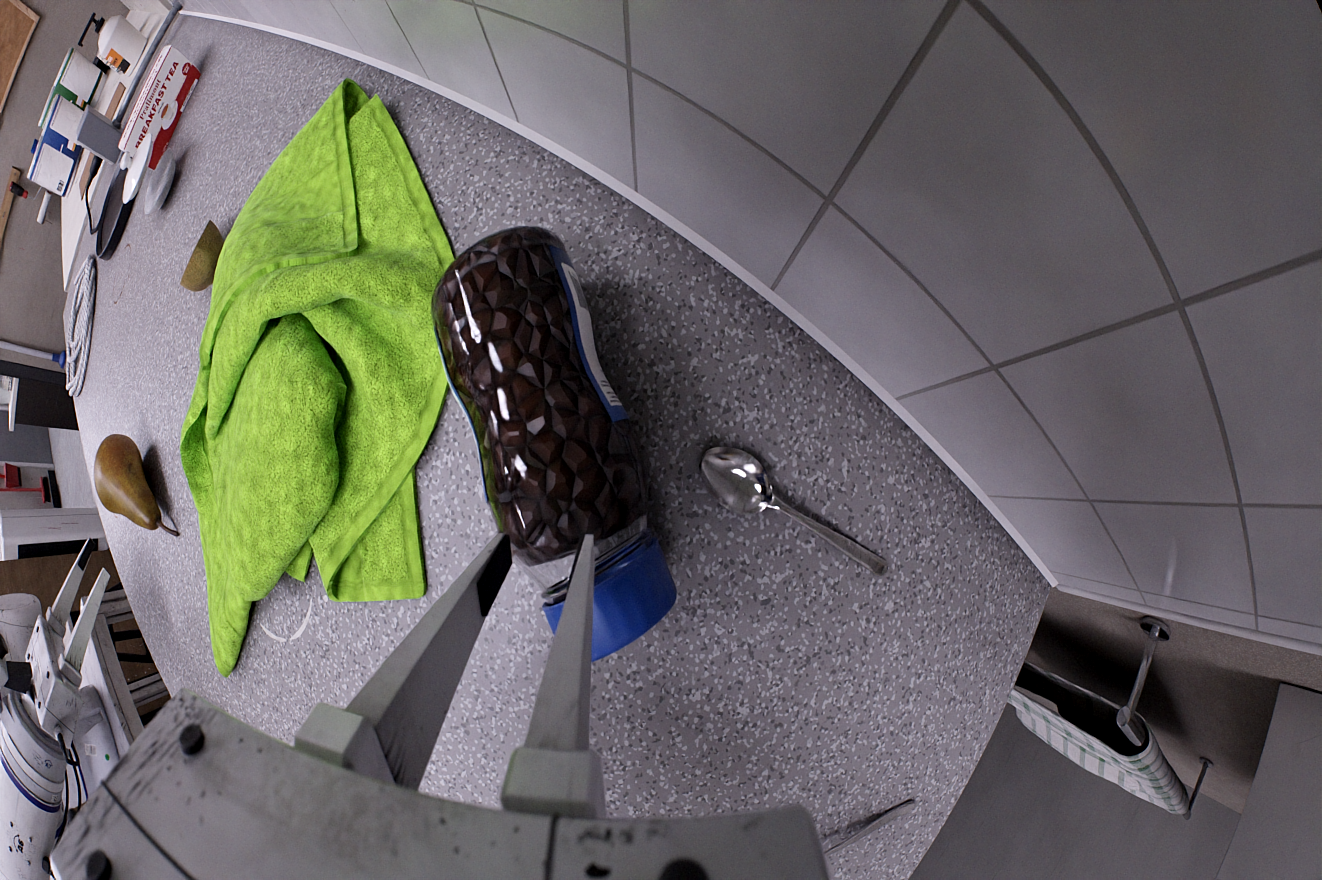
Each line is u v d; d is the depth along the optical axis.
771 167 0.164
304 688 0.247
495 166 0.260
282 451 0.202
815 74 0.111
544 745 0.070
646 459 0.255
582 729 0.084
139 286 0.254
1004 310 0.129
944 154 0.101
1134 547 0.140
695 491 0.255
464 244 0.258
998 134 0.081
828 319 0.235
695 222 0.243
